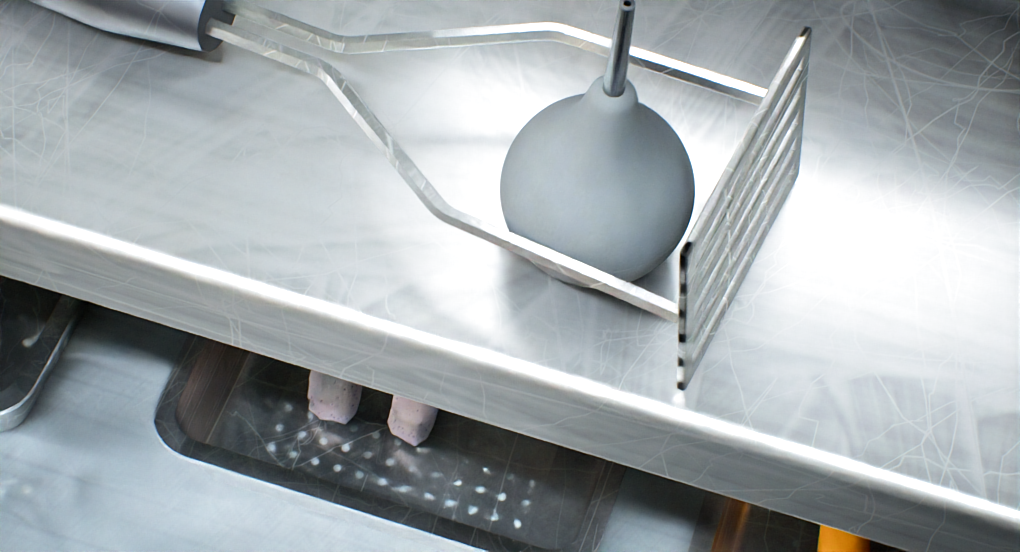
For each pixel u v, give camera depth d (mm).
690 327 647
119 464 1395
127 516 1378
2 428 1394
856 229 702
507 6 744
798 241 699
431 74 730
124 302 719
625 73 626
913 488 659
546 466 1397
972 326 685
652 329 683
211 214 702
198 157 712
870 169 713
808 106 725
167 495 1385
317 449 1401
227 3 711
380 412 1414
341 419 1397
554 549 1299
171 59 731
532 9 743
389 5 743
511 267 693
